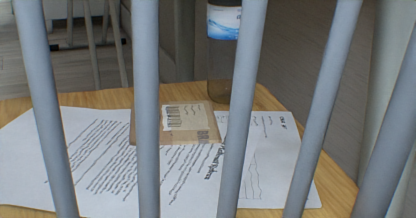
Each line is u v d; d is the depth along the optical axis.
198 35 1.624
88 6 1.903
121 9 2.741
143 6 0.289
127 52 2.405
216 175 0.524
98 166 0.536
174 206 0.473
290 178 0.522
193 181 0.513
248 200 0.486
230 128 0.356
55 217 0.459
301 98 1.051
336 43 0.337
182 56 1.486
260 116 0.653
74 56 2.351
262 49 1.197
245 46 0.321
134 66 0.314
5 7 3.235
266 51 1.178
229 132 0.358
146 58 0.306
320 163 0.551
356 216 0.452
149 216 0.376
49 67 0.297
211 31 0.652
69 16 2.249
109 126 0.623
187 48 1.482
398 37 0.593
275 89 1.158
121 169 0.531
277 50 1.126
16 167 0.533
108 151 0.567
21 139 0.590
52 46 2.408
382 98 0.637
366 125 0.677
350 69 0.876
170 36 1.937
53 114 0.312
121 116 0.648
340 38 0.335
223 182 0.382
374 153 0.423
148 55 0.305
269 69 1.175
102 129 0.615
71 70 2.185
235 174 0.374
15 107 0.675
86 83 2.051
